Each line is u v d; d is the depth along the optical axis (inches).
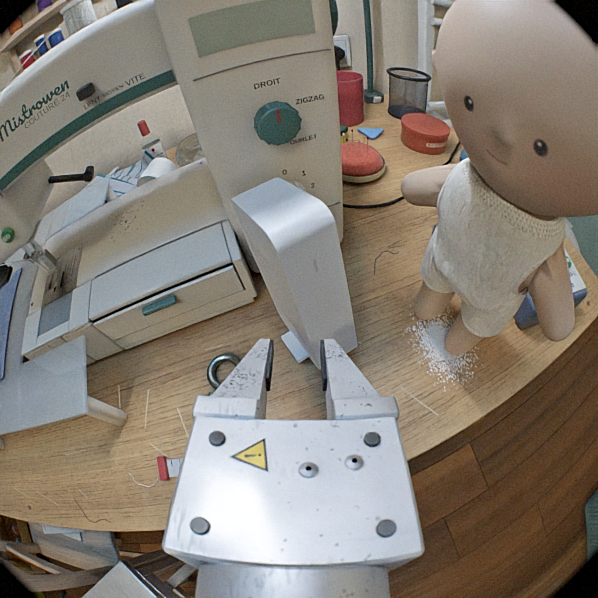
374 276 12.40
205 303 11.20
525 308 9.37
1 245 6.71
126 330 10.74
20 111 4.21
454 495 28.86
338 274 7.49
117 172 20.64
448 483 29.98
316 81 6.61
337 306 8.17
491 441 31.55
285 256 6.40
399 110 20.20
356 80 16.24
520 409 32.73
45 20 6.79
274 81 6.29
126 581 9.26
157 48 5.05
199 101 6.16
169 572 26.23
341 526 2.63
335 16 6.10
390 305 11.61
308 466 3.33
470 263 6.37
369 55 18.17
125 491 8.68
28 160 5.53
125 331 10.76
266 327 11.82
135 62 5.12
